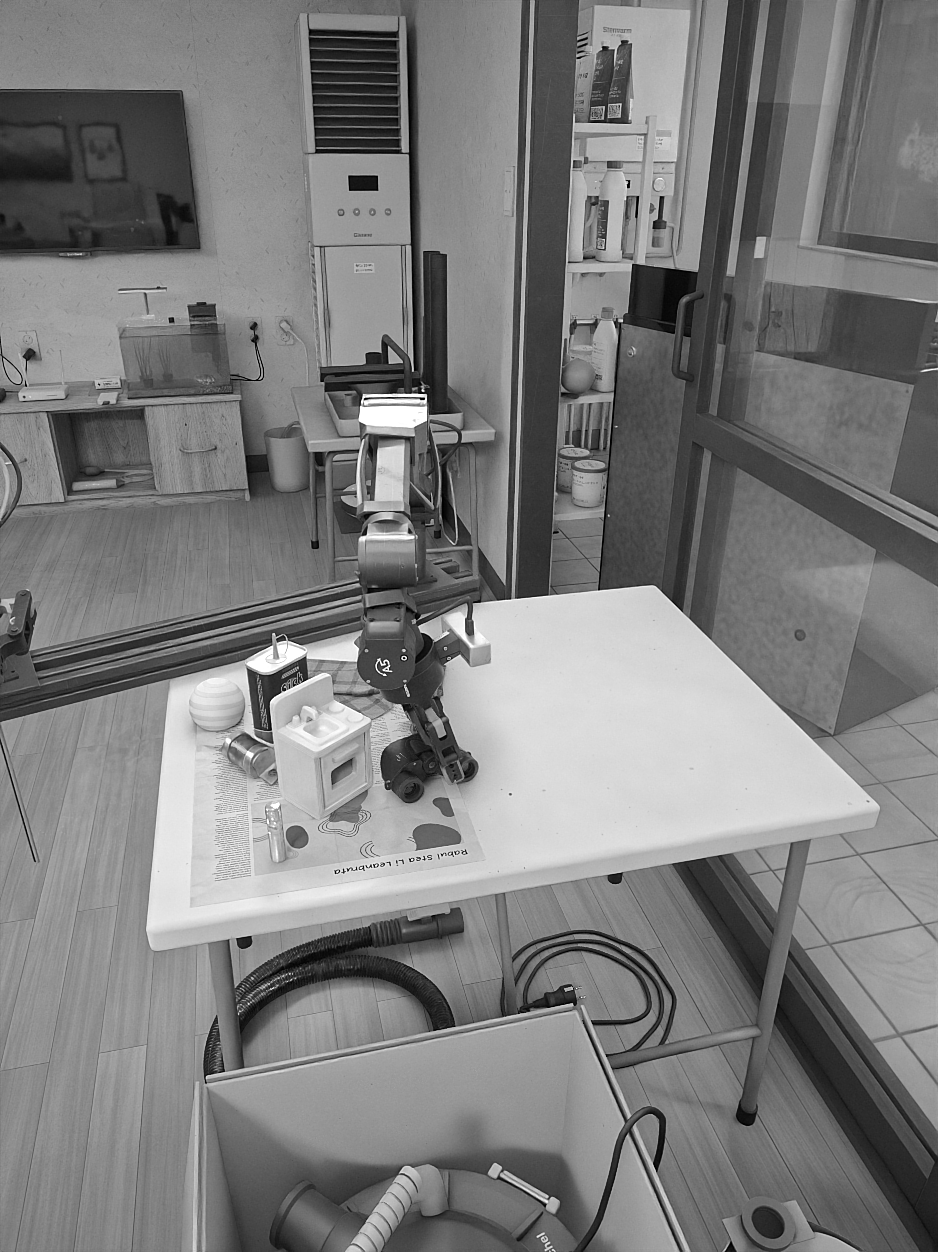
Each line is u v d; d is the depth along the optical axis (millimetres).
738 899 1614
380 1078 947
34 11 3161
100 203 3413
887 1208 1208
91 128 3296
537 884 933
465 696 1212
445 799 1015
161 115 3330
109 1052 1422
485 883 915
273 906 869
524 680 1250
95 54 3261
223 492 3723
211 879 900
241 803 1007
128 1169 1254
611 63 2379
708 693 1221
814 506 1257
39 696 1169
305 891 886
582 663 1293
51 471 3494
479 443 2942
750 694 1218
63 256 3465
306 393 2973
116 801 1986
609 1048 1434
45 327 3633
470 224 2763
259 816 987
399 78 3235
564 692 1222
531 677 1257
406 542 895
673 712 1178
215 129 3459
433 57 2995
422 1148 1021
